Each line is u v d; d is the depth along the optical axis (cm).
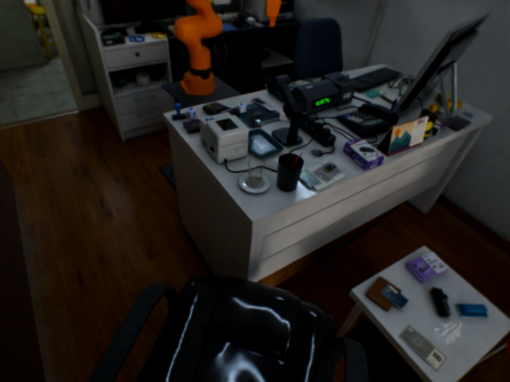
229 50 246.9
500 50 160.2
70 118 265.5
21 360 105.4
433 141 138.5
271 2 102.1
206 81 171.0
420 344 102.1
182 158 140.0
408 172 153.8
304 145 126.7
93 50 218.2
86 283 157.7
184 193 158.4
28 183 205.9
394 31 204.0
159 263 169.3
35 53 328.8
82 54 253.7
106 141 245.2
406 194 173.1
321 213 128.4
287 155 105.9
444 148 160.9
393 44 207.7
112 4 203.3
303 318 96.1
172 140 143.7
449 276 122.9
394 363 140.4
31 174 212.3
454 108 157.8
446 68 143.8
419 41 192.9
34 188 203.0
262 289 102.2
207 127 113.3
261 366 89.0
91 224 185.0
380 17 208.6
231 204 106.7
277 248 126.3
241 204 102.1
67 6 228.5
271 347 91.7
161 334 95.8
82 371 129.0
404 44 201.5
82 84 266.7
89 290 155.1
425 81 136.8
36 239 174.5
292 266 156.3
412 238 194.8
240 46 250.0
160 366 84.7
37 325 140.9
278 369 88.8
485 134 180.1
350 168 120.0
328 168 115.6
